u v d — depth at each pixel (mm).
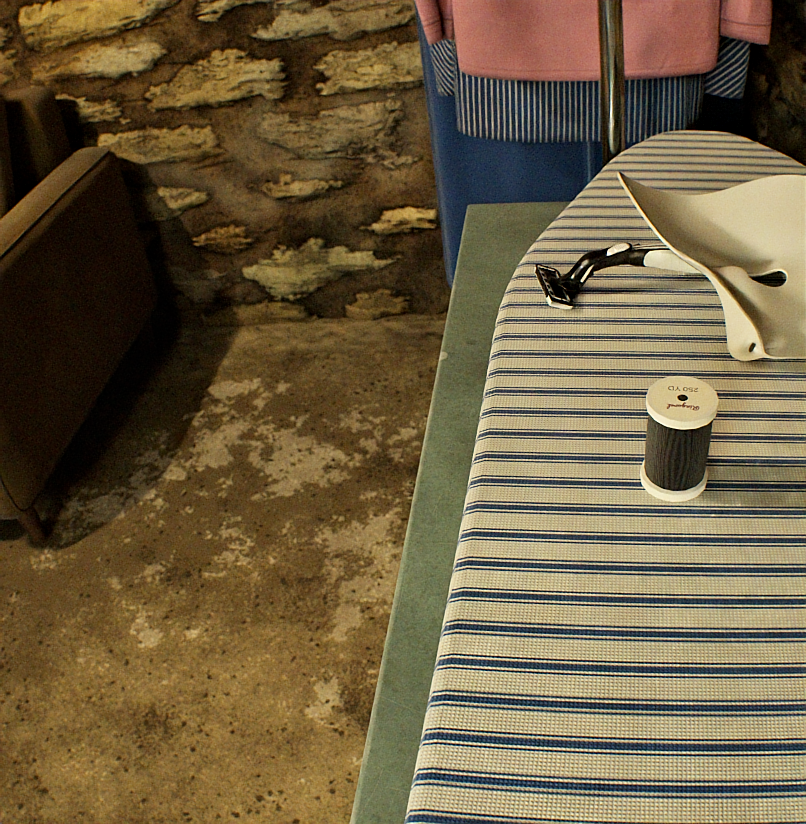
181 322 2352
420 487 519
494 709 284
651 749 262
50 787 1248
